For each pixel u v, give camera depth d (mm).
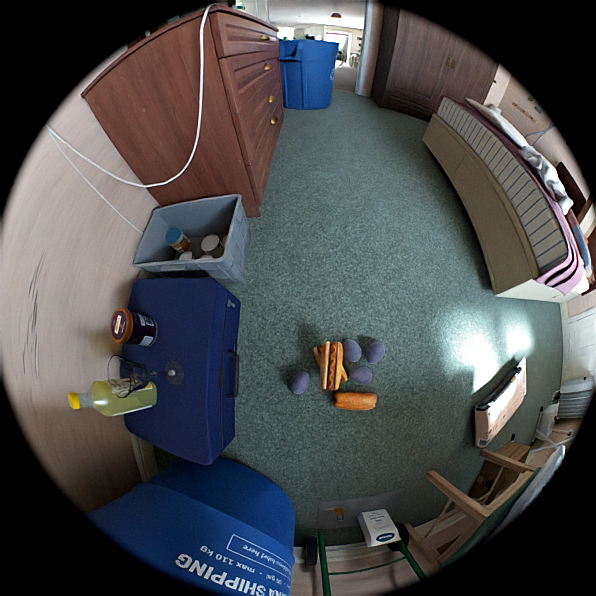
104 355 393
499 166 386
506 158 315
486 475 316
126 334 321
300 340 637
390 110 1270
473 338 612
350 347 574
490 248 603
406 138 1040
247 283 696
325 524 395
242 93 295
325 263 713
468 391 548
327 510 427
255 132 492
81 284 307
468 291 672
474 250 735
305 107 1125
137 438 431
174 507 173
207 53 112
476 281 685
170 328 442
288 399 583
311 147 940
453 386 563
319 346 591
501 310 639
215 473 383
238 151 447
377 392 580
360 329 643
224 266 528
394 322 646
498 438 431
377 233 750
